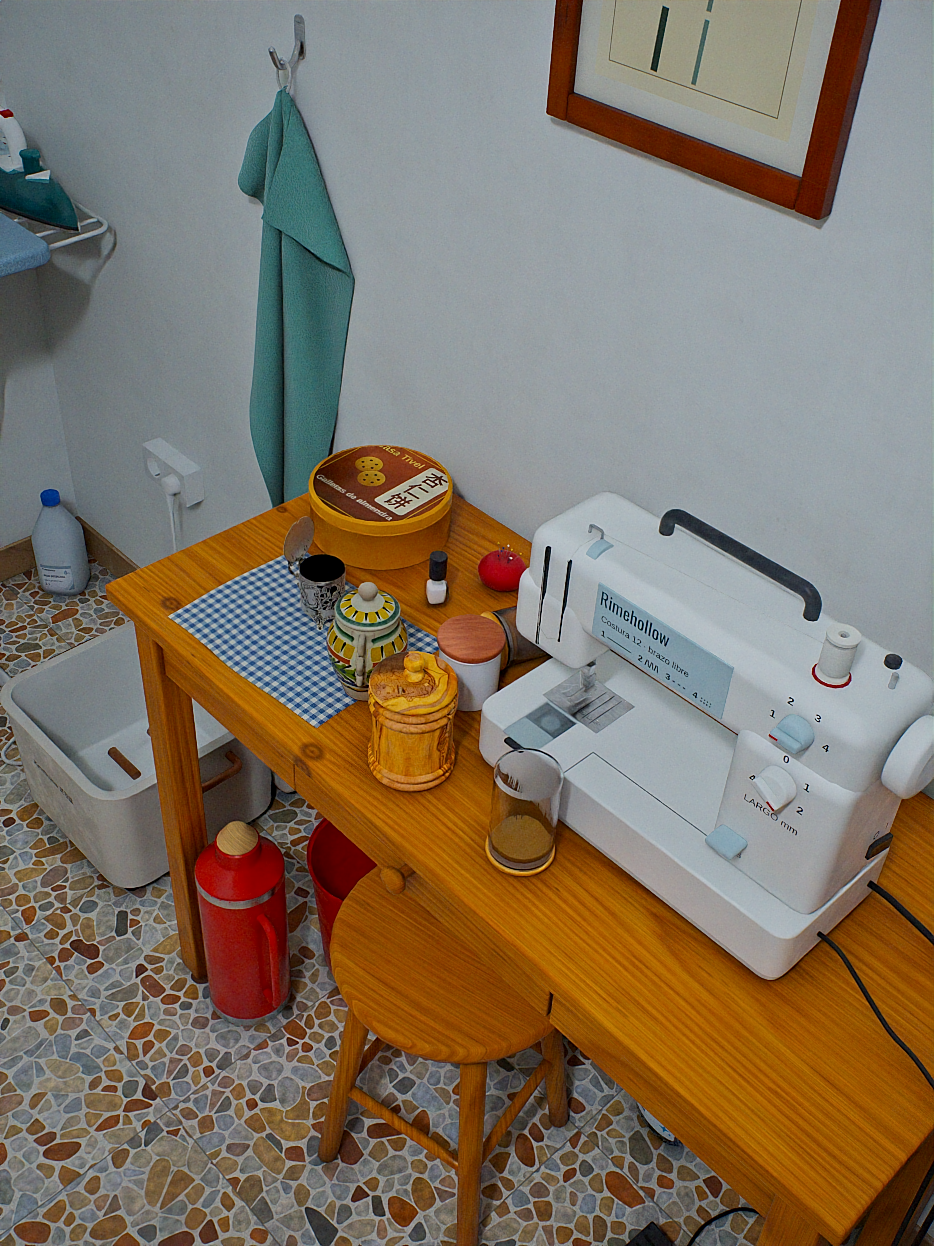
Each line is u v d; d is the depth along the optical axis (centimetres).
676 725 133.9
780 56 116.0
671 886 122.6
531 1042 148.5
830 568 137.2
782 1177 105.3
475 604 158.9
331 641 140.1
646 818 124.1
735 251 129.4
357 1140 185.3
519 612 127.8
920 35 107.6
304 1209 177.6
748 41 117.7
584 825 128.9
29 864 219.8
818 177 117.0
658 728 133.5
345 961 154.5
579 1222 178.0
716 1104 109.8
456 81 147.6
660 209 134.0
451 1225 176.8
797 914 116.3
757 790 109.0
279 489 202.3
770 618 112.4
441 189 156.6
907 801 137.2
